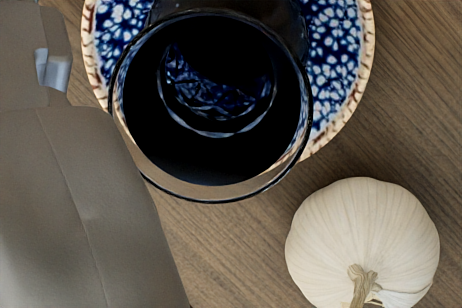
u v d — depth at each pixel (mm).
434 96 424
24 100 189
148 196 177
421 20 413
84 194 168
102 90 408
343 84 406
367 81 399
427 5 411
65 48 214
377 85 424
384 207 408
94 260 159
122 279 159
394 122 429
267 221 450
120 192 172
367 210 407
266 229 451
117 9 405
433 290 457
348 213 408
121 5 405
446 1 409
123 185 174
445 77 421
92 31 401
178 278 168
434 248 417
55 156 173
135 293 159
